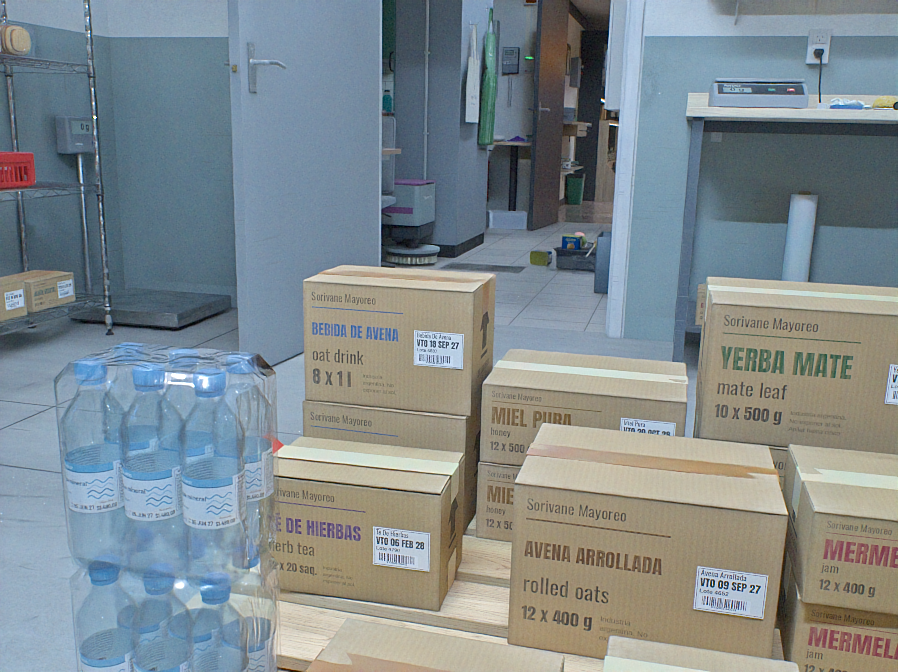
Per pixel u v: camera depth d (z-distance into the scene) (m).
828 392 1.317
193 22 3.836
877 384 1.298
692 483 1.152
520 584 1.174
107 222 4.048
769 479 1.168
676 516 1.101
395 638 1.032
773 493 1.123
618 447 1.275
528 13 8.017
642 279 3.593
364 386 1.508
